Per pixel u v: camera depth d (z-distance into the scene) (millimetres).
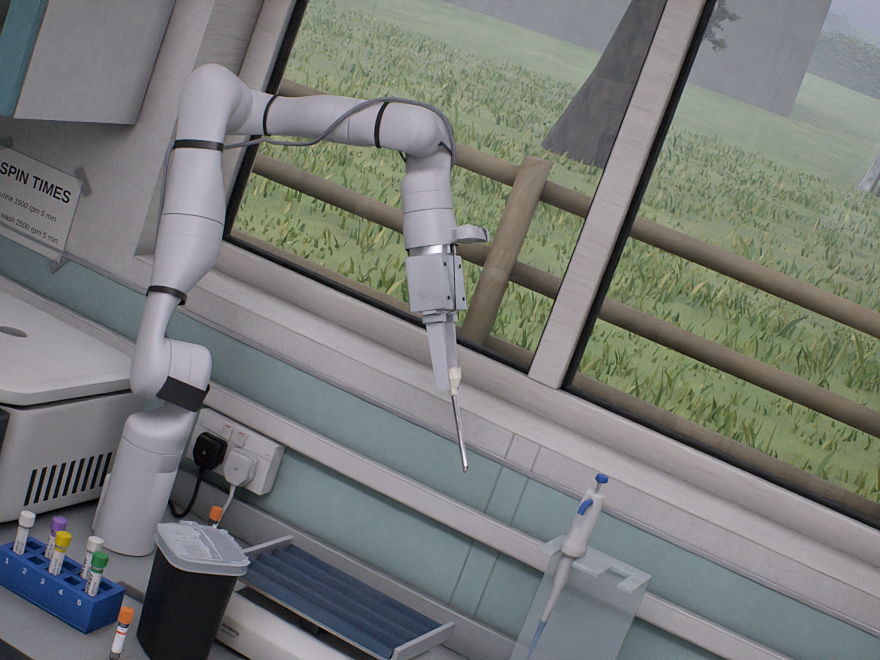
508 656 2215
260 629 1999
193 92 2192
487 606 2243
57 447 2164
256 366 2373
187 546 1977
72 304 2517
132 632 1982
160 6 2349
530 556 2187
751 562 2070
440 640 2032
